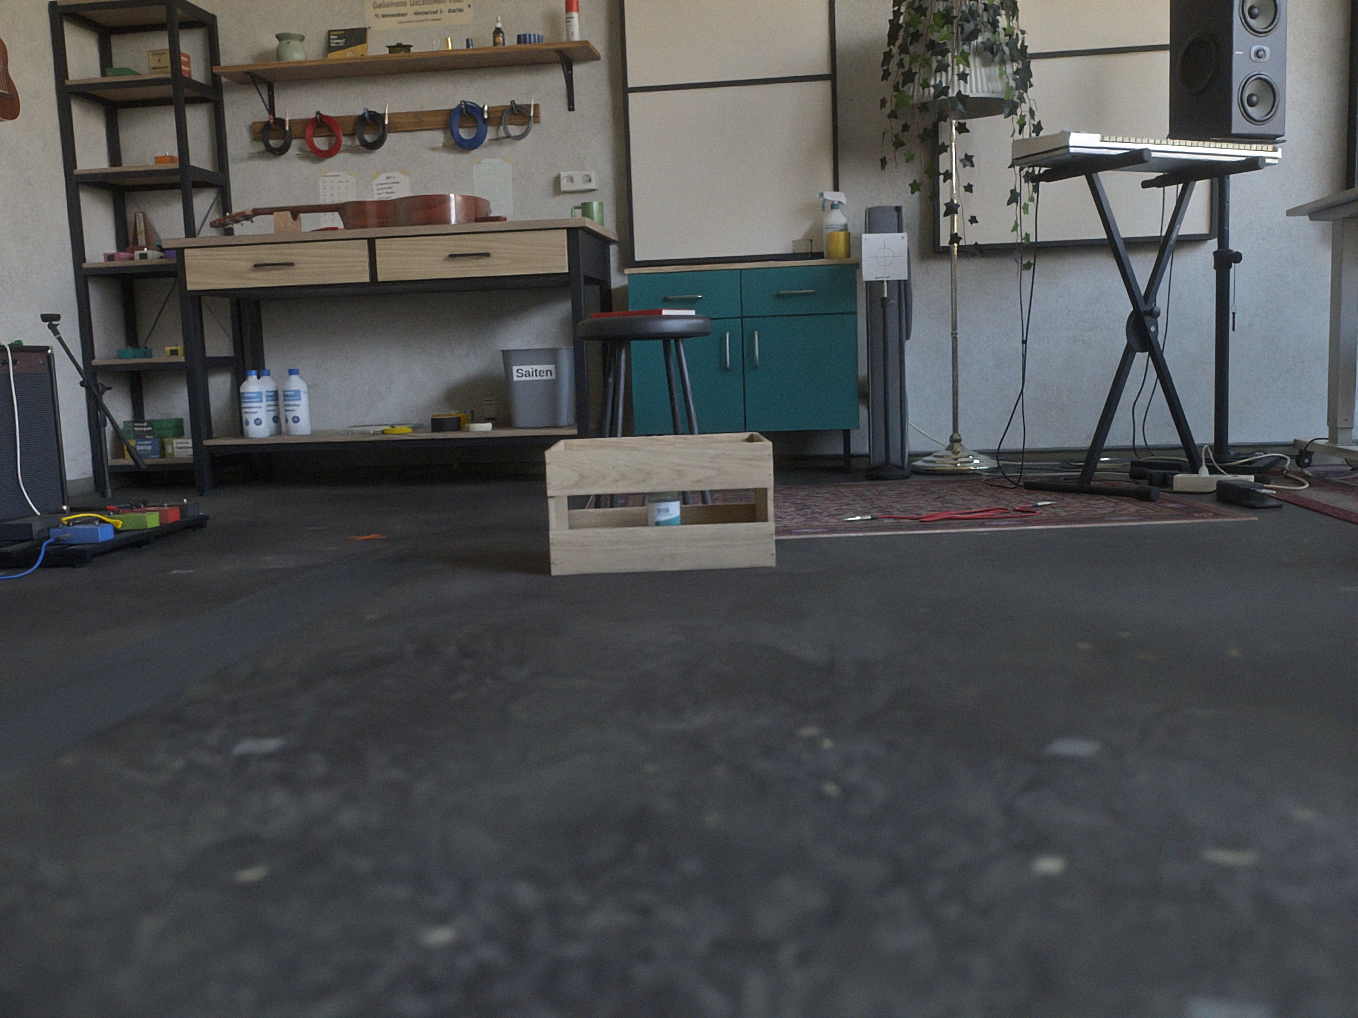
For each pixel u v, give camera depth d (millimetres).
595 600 2235
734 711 1500
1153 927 906
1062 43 4406
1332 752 1272
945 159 4507
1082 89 4415
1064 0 4386
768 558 2519
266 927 960
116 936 955
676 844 1095
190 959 912
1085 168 3362
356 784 1286
